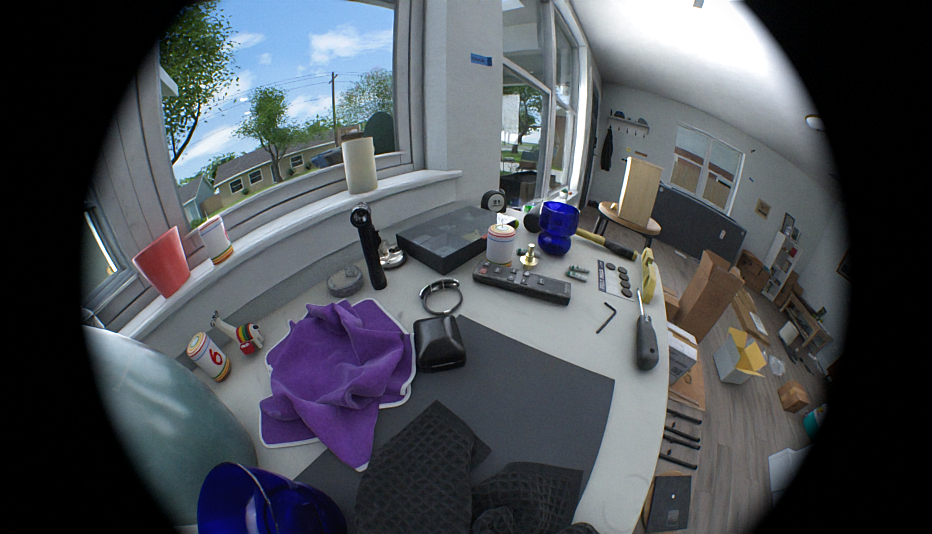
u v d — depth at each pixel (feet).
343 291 1.027
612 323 0.896
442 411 0.563
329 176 1.290
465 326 0.911
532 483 0.360
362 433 0.483
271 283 0.917
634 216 2.136
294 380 0.566
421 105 1.583
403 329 0.894
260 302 0.902
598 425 0.506
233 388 0.475
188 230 0.490
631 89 6.135
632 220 2.181
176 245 0.365
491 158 2.279
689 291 3.208
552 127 4.123
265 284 0.882
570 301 1.043
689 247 6.455
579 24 2.664
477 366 0.749
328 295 1.067
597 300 1.040
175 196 0.337
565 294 0.992
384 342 0.727
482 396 0.649
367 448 0.447
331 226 1.157
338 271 1.358
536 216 1.606
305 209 1.118
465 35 1.136
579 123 5.688
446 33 1.013
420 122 1.678
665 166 7.199
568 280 1.190
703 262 2.738
